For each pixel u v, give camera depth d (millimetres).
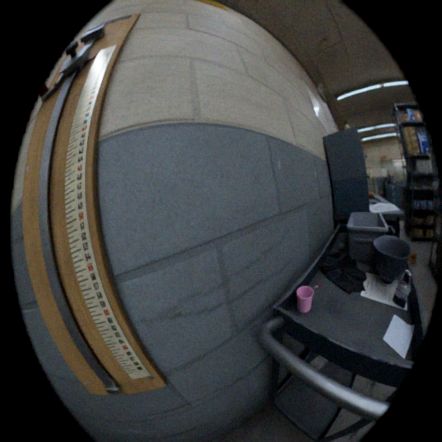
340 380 241
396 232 147
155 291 173
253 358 298
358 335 111
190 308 203
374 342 67
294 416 219
